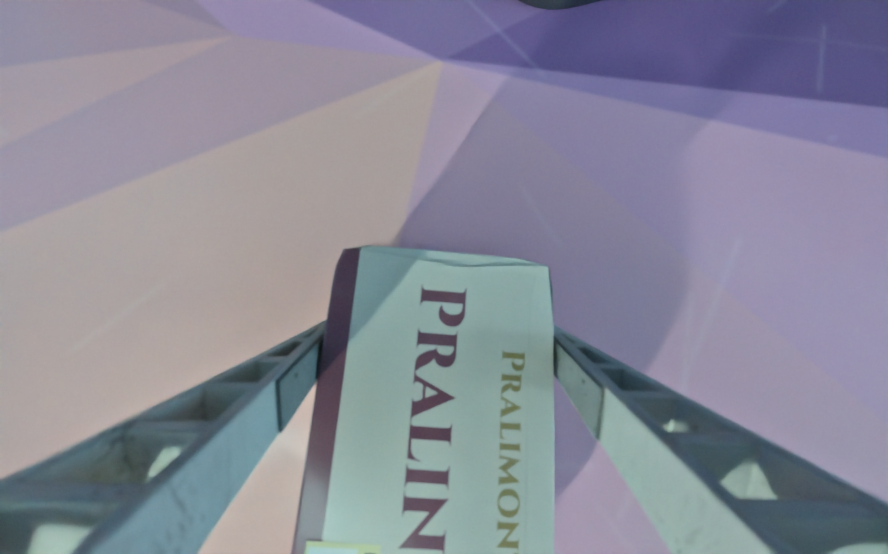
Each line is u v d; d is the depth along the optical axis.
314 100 0.197
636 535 0.155
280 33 0.206
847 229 0.197
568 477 0.159
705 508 0.053
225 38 0.204
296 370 0.095
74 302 0.165
